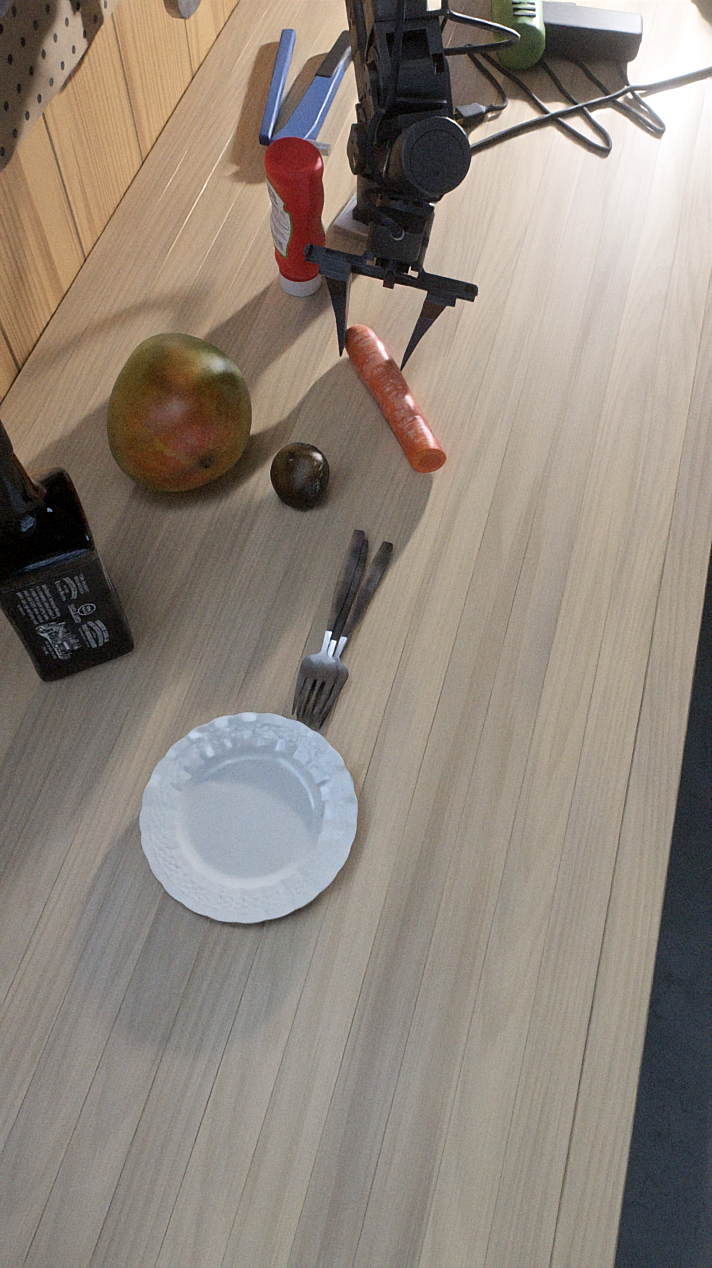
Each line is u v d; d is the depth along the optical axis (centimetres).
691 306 106.0
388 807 79.4
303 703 82.1
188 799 78.9
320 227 98.5
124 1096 69.3
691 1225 143.6
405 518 92.7
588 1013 72.2
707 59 126.7
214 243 109.9
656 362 102.2
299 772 80.1
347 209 110.9
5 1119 68.6
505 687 84.5
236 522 92.3
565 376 101.2
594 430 97.9
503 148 118.1
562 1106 69.2
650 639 86.8
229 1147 67.9
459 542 91.5
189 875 75.5
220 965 73.5
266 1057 70.6
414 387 100.3
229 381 87.7
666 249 110.1
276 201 95.8
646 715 83.4
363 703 83.7
